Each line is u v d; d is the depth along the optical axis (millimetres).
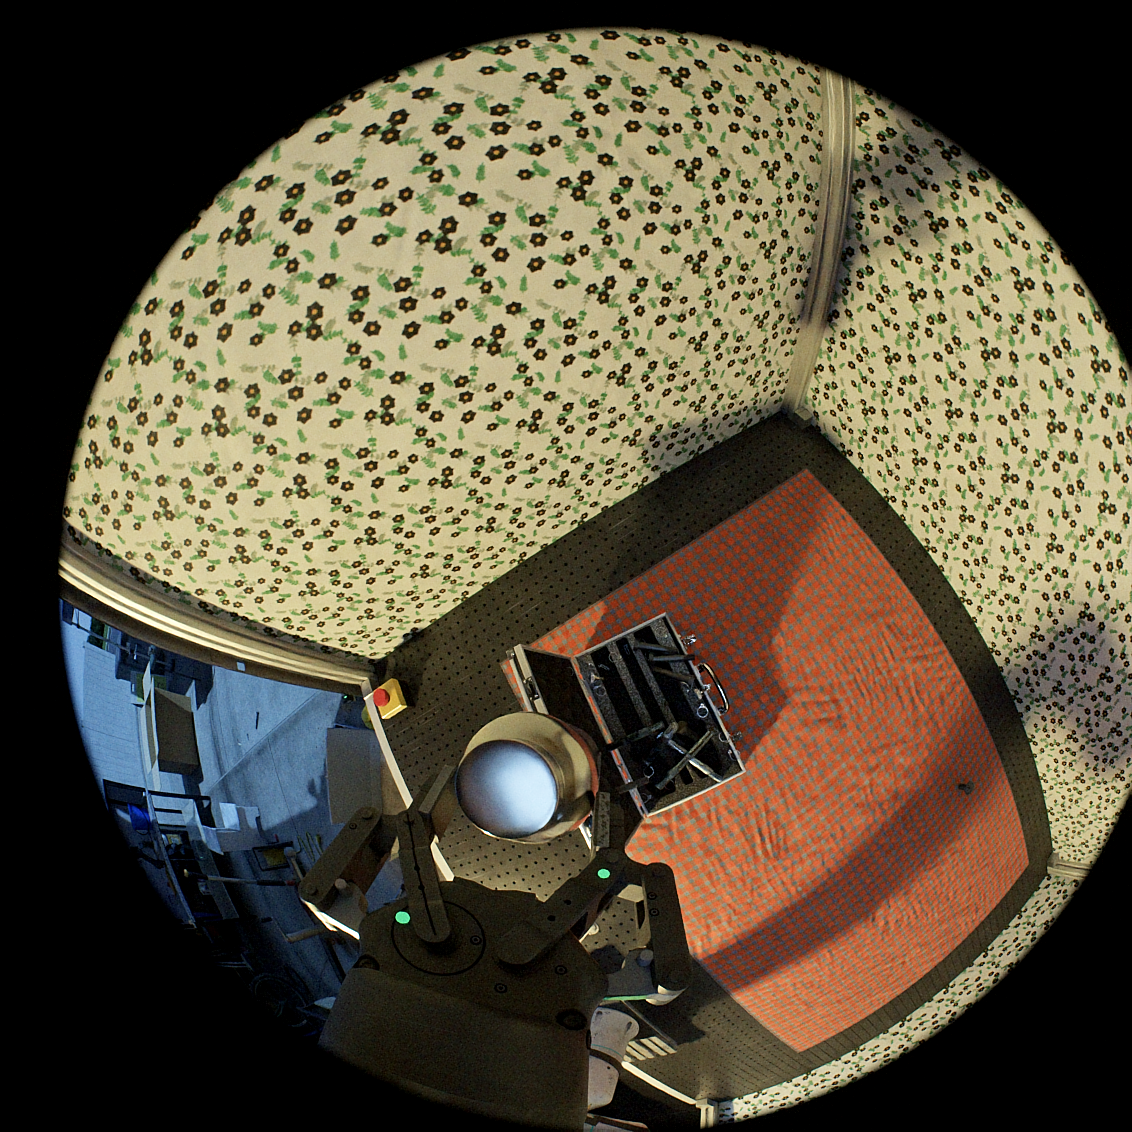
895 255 301
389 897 1205
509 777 129
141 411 99
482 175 177
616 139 181
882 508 713
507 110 111
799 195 294
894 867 443
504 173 185
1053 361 158
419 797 135
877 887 435
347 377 289
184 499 215
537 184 211
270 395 235
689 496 795
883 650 614
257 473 286
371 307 243
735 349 578
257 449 266
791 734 598
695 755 604
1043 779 361
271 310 167
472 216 216
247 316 150
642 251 339
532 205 233
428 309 285
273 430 267
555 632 736
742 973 415
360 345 270
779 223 345
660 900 98
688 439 754
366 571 541
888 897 415
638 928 99
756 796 569
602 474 704
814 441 799
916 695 567
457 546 638
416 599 686
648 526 785
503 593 794
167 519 204
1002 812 394
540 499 666
